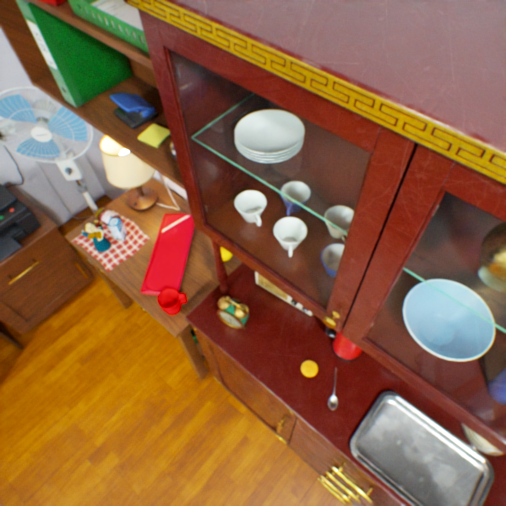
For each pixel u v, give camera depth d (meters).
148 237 1.780
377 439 1.182
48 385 2.134
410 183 0.495
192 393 2.099
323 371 1.298
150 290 1.599
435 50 0.473
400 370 0.851
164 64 0.684
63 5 0.962
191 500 1.833
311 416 1.222
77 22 0.925
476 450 1.163
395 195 0.534
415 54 0.469
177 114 0.767
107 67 1.348
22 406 2.076
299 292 0.943
